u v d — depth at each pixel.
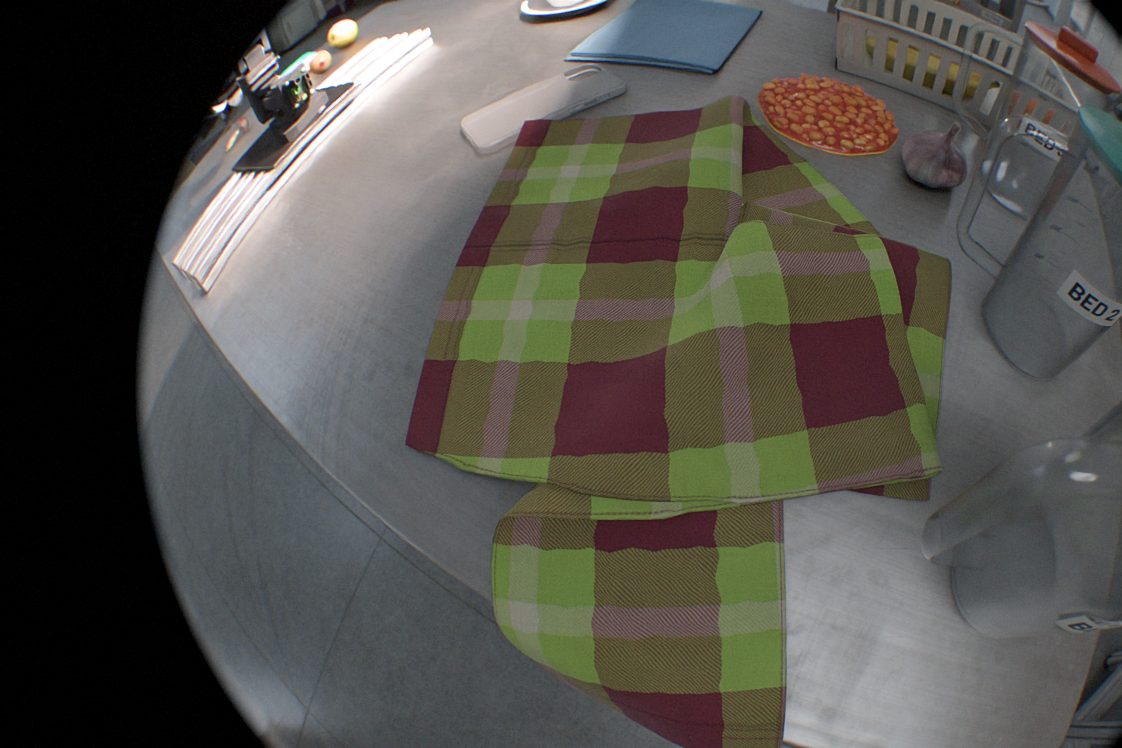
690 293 0.300
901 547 0.237
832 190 0.348
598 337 0.289
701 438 0.251
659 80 0.425
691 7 0.512
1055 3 3.303
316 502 1.075
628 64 0.443
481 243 0.325
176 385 1.239
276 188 0.385
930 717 0.193
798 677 0.209
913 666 0.208
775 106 0.387
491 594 0.226
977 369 0.283
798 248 0.286
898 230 0.334
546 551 0.235
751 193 0.343
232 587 0.922
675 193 0.325
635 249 0.317
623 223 0.322
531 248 0.321
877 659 0.211
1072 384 0.278
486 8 0.581
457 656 0.932
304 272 0.327
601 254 0.317
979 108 0.402
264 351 0.292
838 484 0.247
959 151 0.329
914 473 0.243
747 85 0.421
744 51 0.458
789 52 0.462
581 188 0.347
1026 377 0.281
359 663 0.893
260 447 1.138
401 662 0.910
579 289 0.305
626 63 0.443
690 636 0.217
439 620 0.967
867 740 0.191
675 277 0.306
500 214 0.338
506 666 0.930
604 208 0.329
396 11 0.670
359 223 0.348
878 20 0.364
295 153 0.392
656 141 0.370
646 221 0.321
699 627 0.219
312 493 1.086
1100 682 0.816
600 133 0.379
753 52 0.458
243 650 0.836
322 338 0.296
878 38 0.386
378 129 0.420
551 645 0.215
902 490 0.248
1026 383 0.279
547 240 0.324
